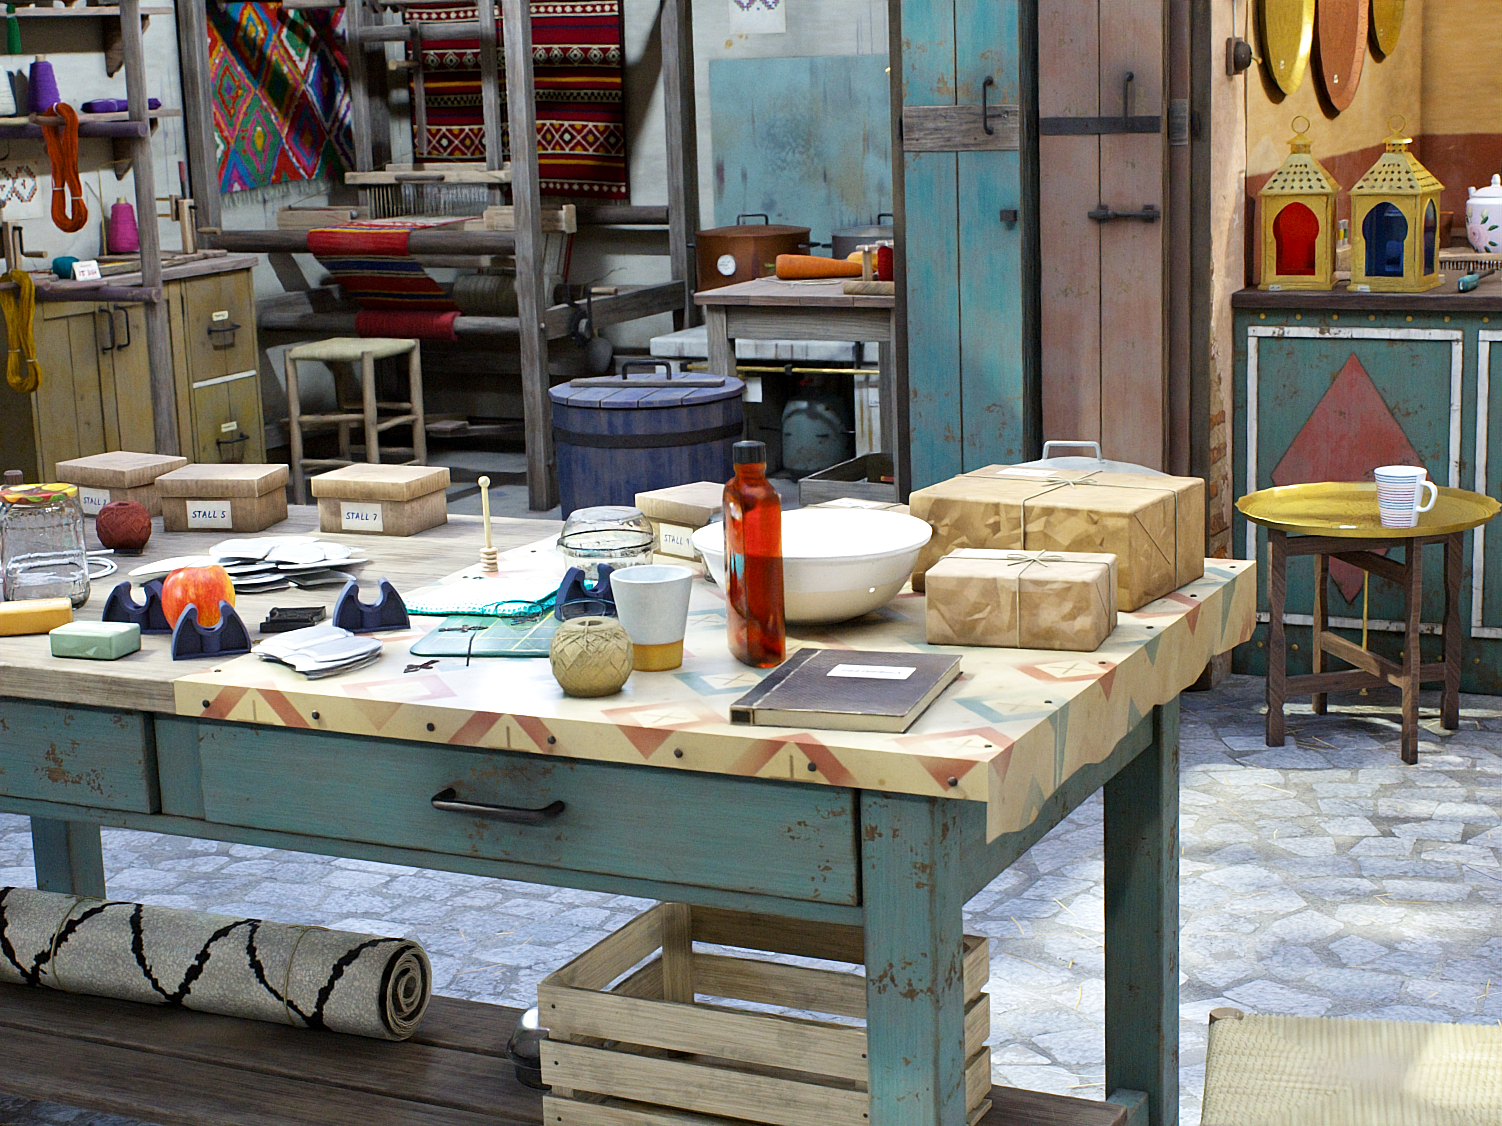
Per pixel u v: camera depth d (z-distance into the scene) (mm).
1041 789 2229
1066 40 5056
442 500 3235
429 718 2351
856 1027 2873
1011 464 5266
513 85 7356
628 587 2416
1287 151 5585
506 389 8876
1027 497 2674
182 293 7323
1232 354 5308
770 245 7800
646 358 8461
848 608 2562
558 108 8491
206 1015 3172
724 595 2763
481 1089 2917
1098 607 2462
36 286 6331
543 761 2363
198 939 3123
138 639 2605
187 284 7342
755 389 7797
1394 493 4659
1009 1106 2819
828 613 2563
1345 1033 2387
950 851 2239
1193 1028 3540
